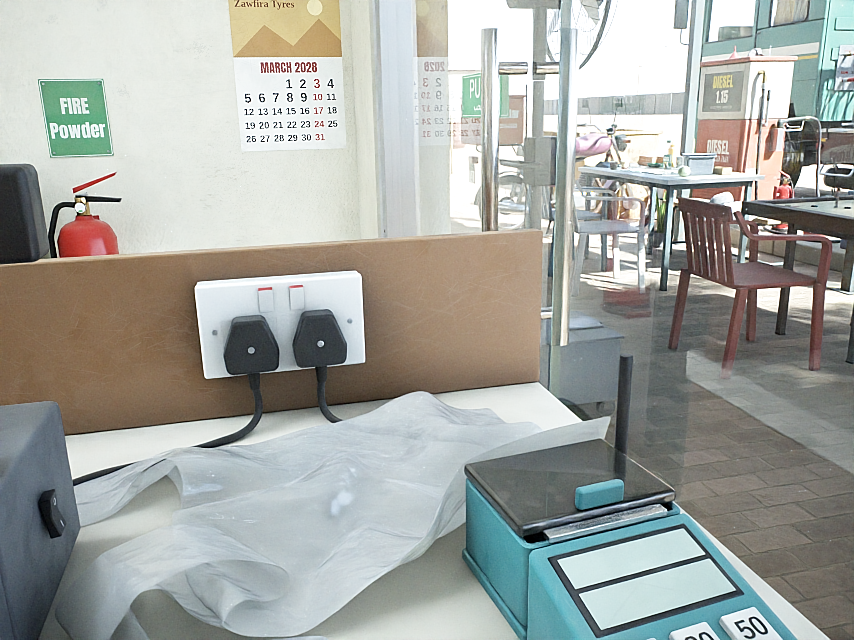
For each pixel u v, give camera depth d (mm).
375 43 1777
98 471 570
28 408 442
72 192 1972
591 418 2898
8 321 614
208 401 675
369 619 407
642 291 4825
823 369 3379
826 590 1842
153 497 543
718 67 6533
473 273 706
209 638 395
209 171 2044
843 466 2471
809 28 7759
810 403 2998
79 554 474
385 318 696
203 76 1975
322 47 2028
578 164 7993
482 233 704
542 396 719
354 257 672
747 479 2399
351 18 2013
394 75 1760
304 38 2010
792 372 3350
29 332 620
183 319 649
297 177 2108
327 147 2103
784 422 2824
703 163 4848
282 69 2017
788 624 396
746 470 2458
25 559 371
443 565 454
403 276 689
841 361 3479
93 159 1963
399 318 699
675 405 3007
